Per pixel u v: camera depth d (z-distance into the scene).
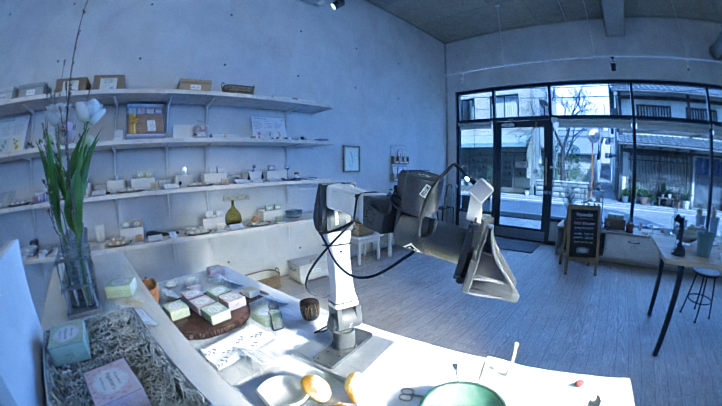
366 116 3.929
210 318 0.778
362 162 3.959
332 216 0.686
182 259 2.318
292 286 2.901
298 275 2.967
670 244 1.480
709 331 1.205
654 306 1.894
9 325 0.103
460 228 0.419
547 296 2.513
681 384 0.890
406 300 2.629
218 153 2.523
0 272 0.115
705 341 1.126
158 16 1.779
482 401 0.501
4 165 0.826
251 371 0.621
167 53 1.957
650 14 2.485
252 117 2.735
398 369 0.674
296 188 3.239
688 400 0.742
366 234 3.740
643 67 2.878
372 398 0.564
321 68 3.292
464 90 5.123
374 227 0.479
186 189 1.988
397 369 0.674
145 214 2.027
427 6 3.814
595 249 2.912
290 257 3.248
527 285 2.827
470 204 0.407
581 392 0.491
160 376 0.279
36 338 0.188
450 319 2.243
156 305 0.539
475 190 0.372
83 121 0.429
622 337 1.596
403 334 2.040
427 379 0.629
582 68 3.588
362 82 3.807
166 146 2.039
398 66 4.316
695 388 0.789
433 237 0.415
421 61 4.742
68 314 0.360
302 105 2.805
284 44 2.873
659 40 2.558
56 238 1.338
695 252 1.222
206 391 0.315
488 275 0.382
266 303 1.024
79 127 1.445
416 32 4.578
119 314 0.372
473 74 4.945
